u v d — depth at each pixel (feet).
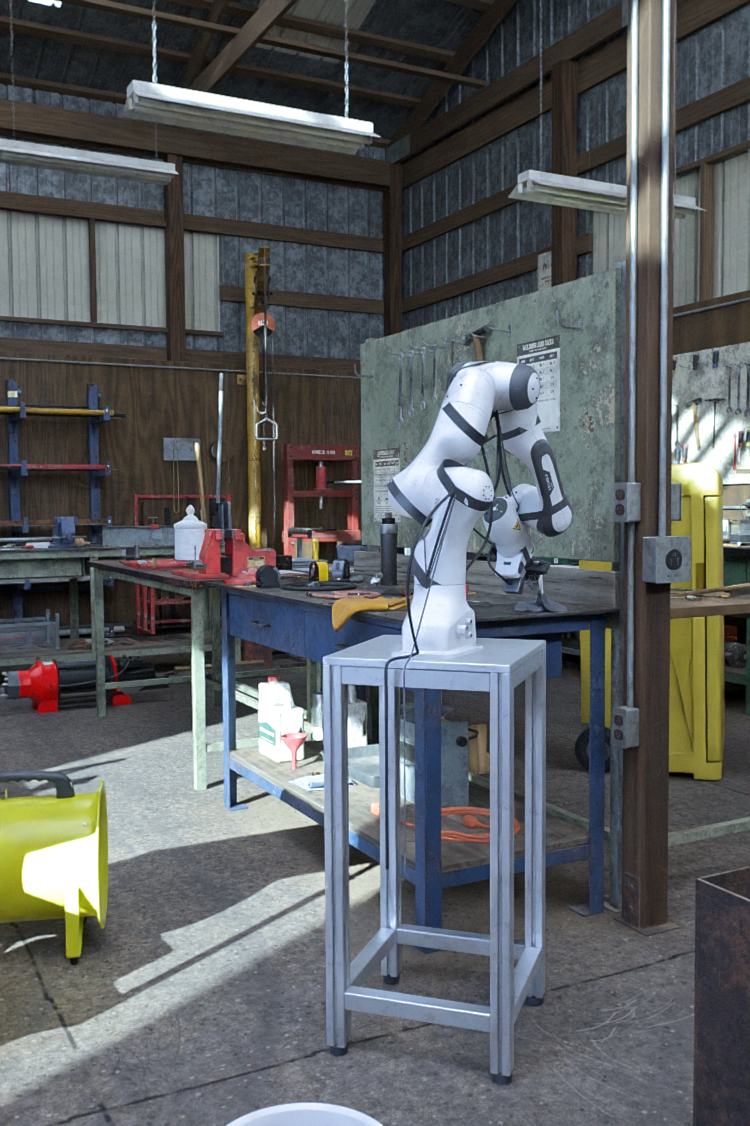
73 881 8.690
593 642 9.614
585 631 14.884
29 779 9.021
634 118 9.061
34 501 29.778
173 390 31.470
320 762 12.621
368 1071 7.104
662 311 9.086
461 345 11.776
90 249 30.570
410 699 20.555
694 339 22.768
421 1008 7.076
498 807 6.839
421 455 7.502
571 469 10.135
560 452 10.276
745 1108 3.827
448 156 32.150
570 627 9.510
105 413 28.764
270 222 33.290
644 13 8.989
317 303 34.025
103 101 30.751
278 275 33.498
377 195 34.973
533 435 8.317
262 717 12.936
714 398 22.210
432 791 8.894
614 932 9.369
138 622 31.203
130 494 31.024
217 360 32.572
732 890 4.090
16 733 17.724
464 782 10.793
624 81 25.355
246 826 12.524
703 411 22.504
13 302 29.873
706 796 13.665
